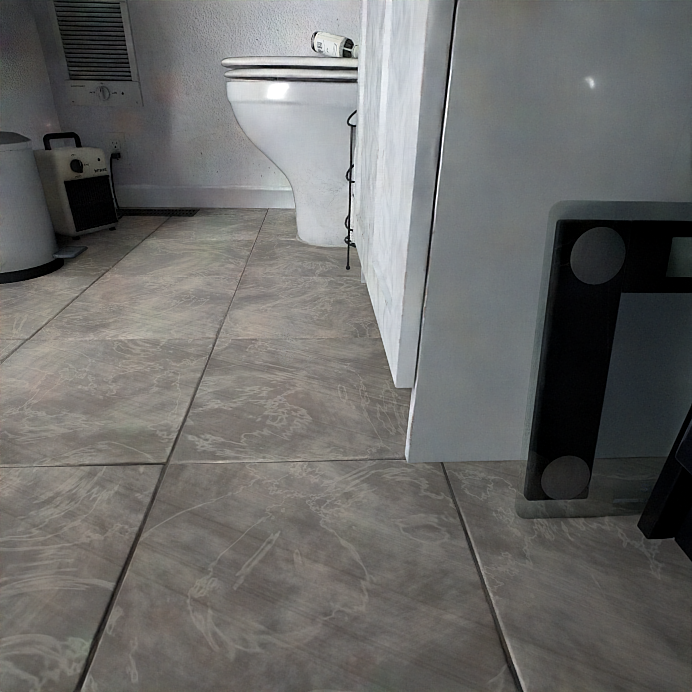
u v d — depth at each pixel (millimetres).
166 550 426
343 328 839
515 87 360
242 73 1062
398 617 376
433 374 479
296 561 419
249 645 354
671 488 415
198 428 582
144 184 1656
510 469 529
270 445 557
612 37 347
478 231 412
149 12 1423
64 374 684
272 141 1142
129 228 1417
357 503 480
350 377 694
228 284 1021
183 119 1566
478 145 378
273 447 554
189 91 1529
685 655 353
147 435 568
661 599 393
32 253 1014
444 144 376
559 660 349
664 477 423
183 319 859
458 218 405
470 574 411
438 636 363
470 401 498
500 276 433
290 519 460
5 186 937
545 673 340
